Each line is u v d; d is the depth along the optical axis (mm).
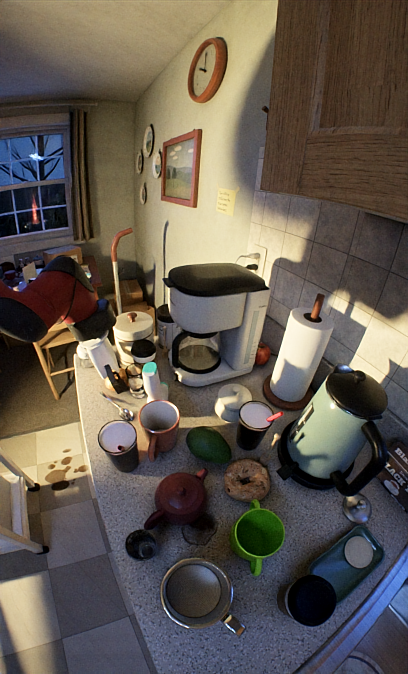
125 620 558
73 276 408
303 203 572
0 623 417
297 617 162
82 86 1217
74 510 949
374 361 484
